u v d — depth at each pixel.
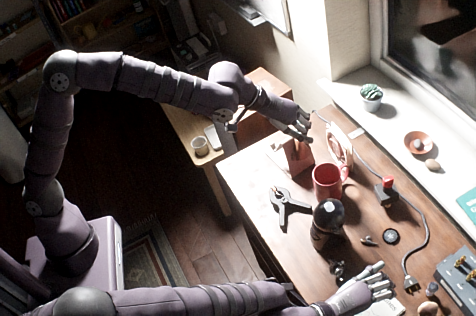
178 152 2.626
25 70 2.904
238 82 0.894
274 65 1.819
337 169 1.109
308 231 1.098
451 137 1.116
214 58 2.386
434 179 1.039
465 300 0.813
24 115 3.144
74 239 0.960
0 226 2.543
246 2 1.685
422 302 0.886
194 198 2.356
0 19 2.810
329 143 1.235
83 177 2.671
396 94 1.279
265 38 1.745
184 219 2.274
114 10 3.295
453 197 0.987
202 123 2.007
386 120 1.215
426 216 1.038
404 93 1.275
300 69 1.573
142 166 2.614
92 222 1.087
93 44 3.407
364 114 1.251
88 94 3.326
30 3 2.874
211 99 0.841
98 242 1.033
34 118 0.802
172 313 0.502
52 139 0.817
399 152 1.126
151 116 2.925
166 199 2.395
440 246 0.969
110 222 1.080
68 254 0.959
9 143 2.586
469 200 0.955
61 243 0.941
